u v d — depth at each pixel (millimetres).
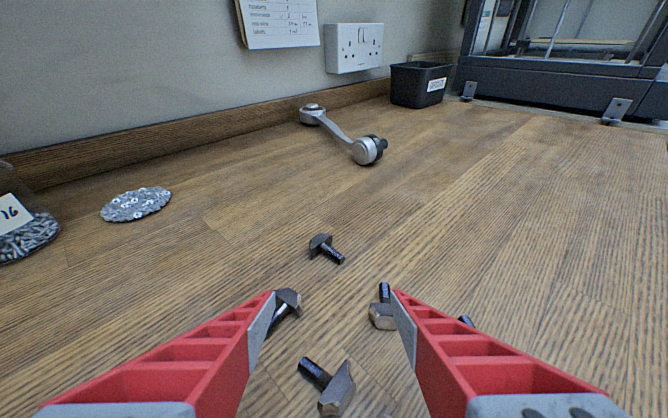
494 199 282
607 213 259
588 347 152
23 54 272
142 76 347
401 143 419
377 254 216
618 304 175
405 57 734
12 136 289
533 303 177
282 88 500
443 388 73
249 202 283
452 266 204
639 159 360
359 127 488
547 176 323
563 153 380
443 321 99
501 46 800
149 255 218
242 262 211
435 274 198
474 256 213
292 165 357
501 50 773
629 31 672
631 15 659
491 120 514
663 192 290
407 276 197
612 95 493
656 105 461
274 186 311
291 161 368
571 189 297
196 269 205
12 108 281
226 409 75
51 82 293
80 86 310
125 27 317
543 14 768
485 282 191
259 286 191
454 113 558
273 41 428
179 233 241
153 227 249
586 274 196
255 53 438
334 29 495
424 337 88
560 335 158
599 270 199
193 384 71
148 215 265
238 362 85
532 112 586
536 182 311
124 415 55
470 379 73
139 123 365
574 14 726
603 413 56
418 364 94
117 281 196
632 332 159
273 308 130
